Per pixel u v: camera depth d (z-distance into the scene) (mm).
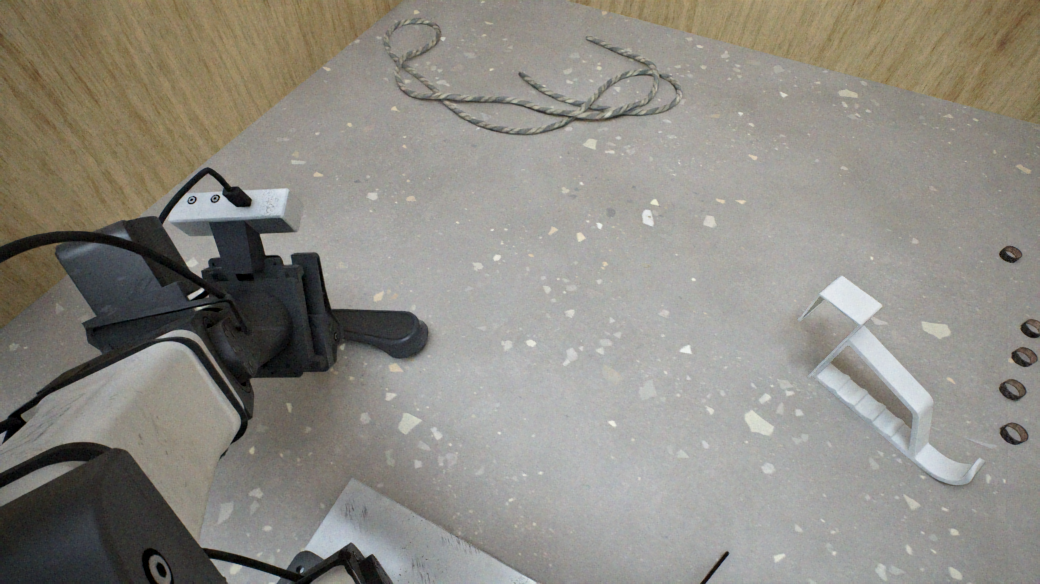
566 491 499
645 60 860
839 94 837
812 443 526
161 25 623
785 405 548
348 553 303
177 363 228
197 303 298
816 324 602
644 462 514
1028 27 723
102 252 300
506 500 494
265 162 743
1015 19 723
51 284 622
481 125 781
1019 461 517
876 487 503
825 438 529
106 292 301
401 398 549
